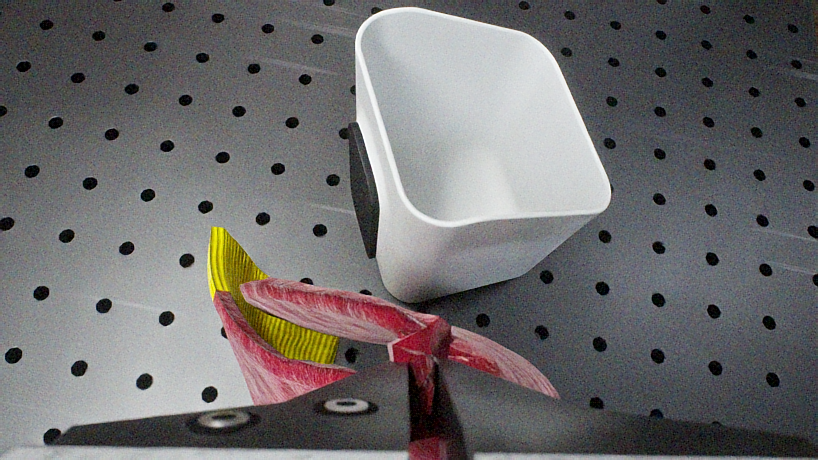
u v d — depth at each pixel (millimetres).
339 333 166
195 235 233
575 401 223
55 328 215
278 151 251
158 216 235
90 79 255
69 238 235
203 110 255
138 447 56
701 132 276
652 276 246
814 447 57
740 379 233
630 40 294
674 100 282
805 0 316
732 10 308
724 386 231
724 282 248
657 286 244
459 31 173
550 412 69
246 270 208
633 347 233
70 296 220
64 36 262
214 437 58
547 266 243
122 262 226
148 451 51
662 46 294
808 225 263
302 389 152
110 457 50
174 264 228
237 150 249
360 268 235
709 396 229
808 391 233
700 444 58
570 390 224
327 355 215
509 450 56
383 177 155
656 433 60
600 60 287
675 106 281
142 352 215
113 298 221
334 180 256
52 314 216
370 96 146
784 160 275
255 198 242
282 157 250
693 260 251
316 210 242
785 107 287
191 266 228
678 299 243
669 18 302
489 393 79
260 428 60
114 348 214
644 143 271
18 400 204
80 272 223
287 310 158
